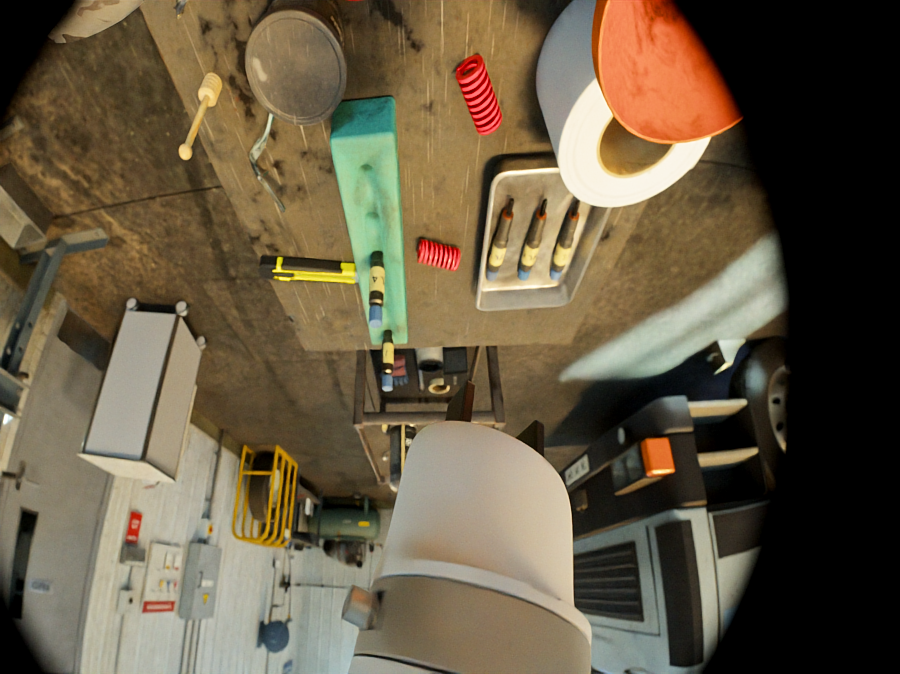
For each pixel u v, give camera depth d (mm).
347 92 404
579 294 668
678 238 1679
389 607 106
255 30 290
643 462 2108
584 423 3736
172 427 2228
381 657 100
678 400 2119
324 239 589
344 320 770
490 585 97
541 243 568
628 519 2359
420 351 1335
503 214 513
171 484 3437
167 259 1988
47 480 2141
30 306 1728
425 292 685
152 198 1649
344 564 7205
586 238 533
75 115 1292
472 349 1587
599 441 2764
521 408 3465
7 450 1843
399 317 638
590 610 2850
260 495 4608
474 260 613
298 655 6738
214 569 3841
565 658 89
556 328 761
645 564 2144
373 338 697
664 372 2791
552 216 524
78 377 2437
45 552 2069
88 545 2435
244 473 4672
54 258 1790
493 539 115
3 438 1837
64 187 1574
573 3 309
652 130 223
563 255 555
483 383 3068
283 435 4421
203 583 3616
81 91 1216
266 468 4731
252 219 560
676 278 1910
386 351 652
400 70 382
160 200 1657
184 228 1801
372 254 516
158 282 2152
